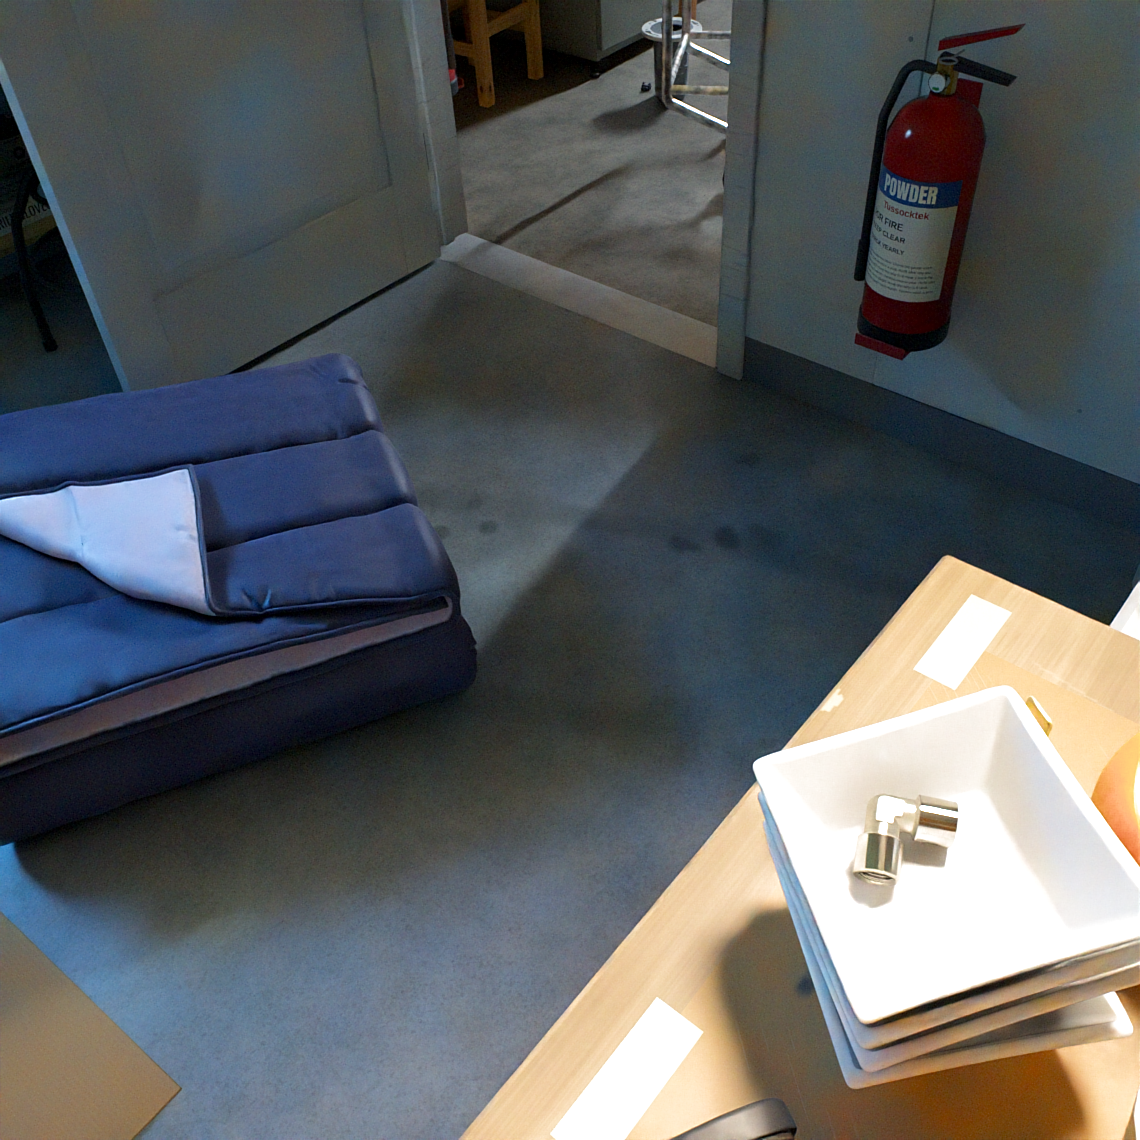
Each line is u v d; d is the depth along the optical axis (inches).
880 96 71.13
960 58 62.82
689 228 111.68
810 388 88.58
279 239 93.87
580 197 117.65
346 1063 53.41
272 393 75.95
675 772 64.62
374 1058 53.53
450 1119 51.35
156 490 67.40
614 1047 18.14
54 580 64.67
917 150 64.47
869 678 23.44
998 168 68.84
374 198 99.50
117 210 81.90
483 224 114.27
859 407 86.47
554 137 128.87
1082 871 15.69
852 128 73.62
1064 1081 17.43
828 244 79.91
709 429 87.85
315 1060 53.58
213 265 90.54
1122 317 69.10
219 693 61.49
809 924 16.07
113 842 62.93
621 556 77.87
